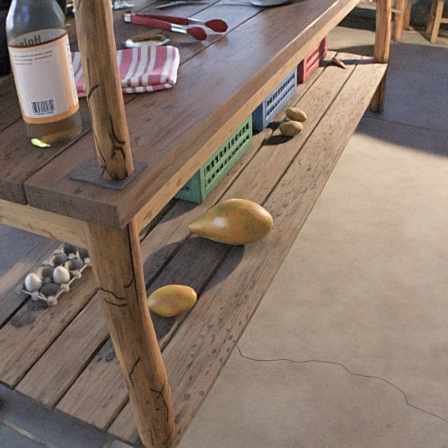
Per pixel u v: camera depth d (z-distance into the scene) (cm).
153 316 127.3
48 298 128.7
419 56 346.6
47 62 64.1
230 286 134.9
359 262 180.9
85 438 129.6
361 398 136.9
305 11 121.8
